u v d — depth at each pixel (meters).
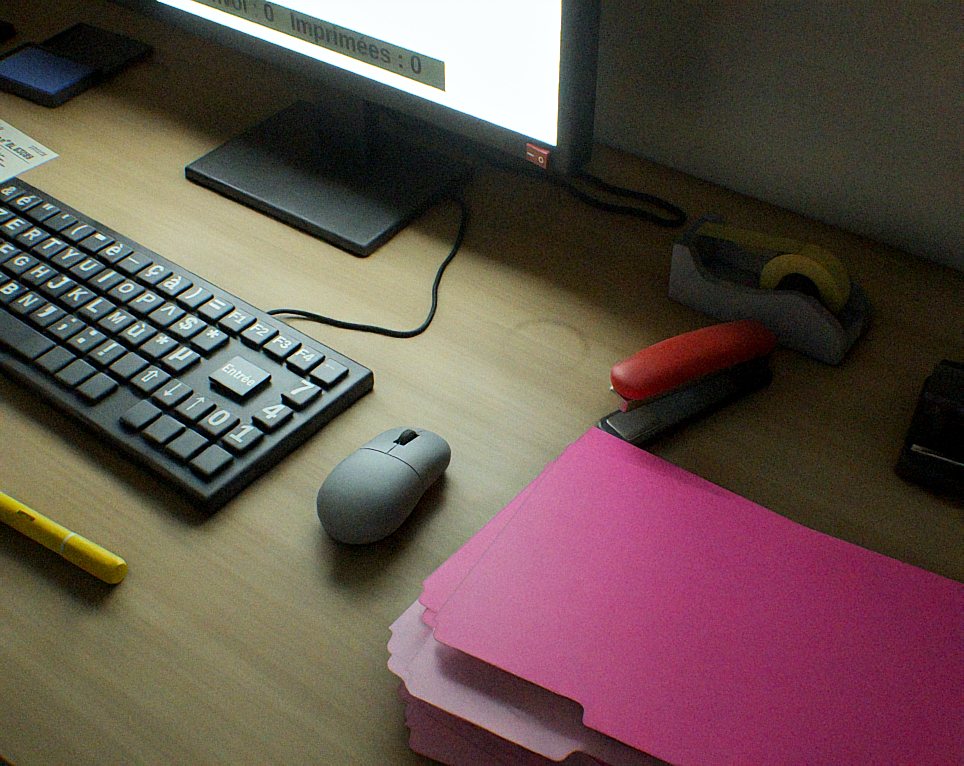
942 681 0.676
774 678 0.670
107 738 0.689
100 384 0.883
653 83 1.106
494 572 0.724
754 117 1.062
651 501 0.788
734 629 0.698
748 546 0.758
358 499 0.779
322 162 1.128
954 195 0.989
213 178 1.108
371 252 1.041
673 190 1.113
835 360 0.921
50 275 0.983
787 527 0.776
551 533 0.756
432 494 0.830
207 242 1.053
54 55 1.285
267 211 1.081
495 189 1.115
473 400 0.901
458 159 1.154
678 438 0.870
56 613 0.755
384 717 0.699
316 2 1.000
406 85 0.990
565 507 0.777
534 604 0.704
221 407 0.865
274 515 0.816
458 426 0.880
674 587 0.724
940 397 0.793
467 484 0.837
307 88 1.259
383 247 1.047
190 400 0.870
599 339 0.953
